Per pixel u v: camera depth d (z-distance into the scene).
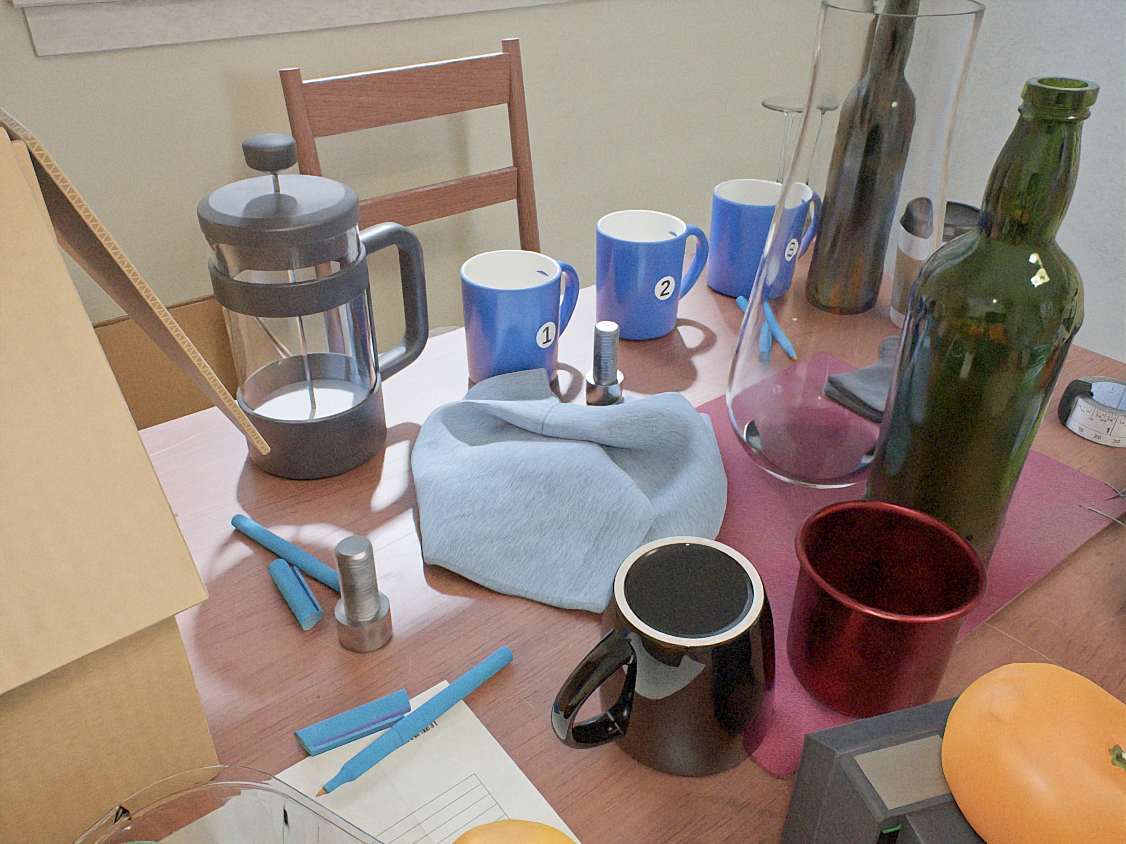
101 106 1.161
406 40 1.368
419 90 1.239
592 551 0.547
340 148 1.379
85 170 1.181
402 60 1.378
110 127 1.177
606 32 1.587
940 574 0.473
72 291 0.270
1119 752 0.285
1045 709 0.288
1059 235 1.758
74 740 0.378
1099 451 0.671
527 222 1.413
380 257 1.505
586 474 0.578
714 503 0.567
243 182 0.587
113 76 1.154
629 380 0.753
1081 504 0.612
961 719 0.302
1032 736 0.283
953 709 0.312
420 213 1.305
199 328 1.213
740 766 0.442
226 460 0.652
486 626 0.518
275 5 1.222
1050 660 0.501
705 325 0.838
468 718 0.463
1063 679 0.299
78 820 0.397
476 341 0.711
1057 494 0.621
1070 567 0.565
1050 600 0.540
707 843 0.409
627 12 1.596
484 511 0.565
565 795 0.428
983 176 1.837
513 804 0.423
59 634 0.257
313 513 0.602
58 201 0.331
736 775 0.438
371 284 1.517
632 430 0.607
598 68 1.610
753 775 0.438
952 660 0.500
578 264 1.790
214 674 0.488
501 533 0.557
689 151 1.842
